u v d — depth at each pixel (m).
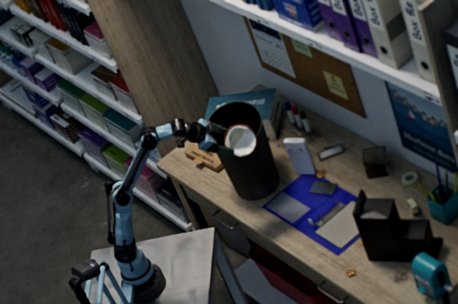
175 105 5.140
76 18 5.004
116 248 4.166
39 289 5.816
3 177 6.586
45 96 6.127
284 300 4.867
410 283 3.777
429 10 2.800
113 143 5.660
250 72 4.820
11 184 6.512
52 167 6.483
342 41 3.416
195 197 4.650
